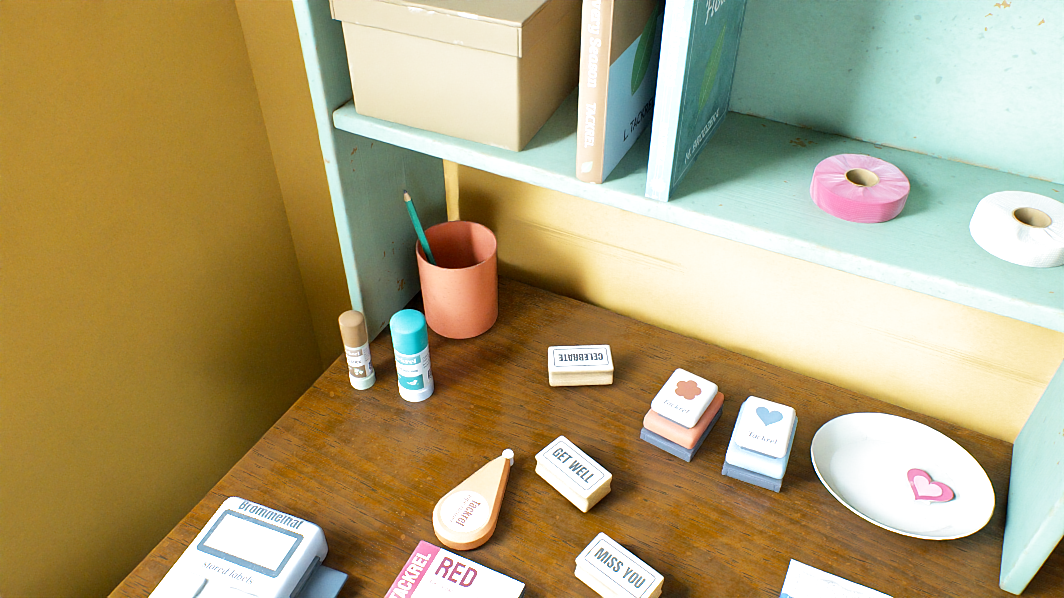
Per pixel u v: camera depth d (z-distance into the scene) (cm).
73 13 80.0
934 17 61.1
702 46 57.5
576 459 75.3
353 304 87.0
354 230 80.9
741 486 76.6
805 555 71.4
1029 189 63.3
